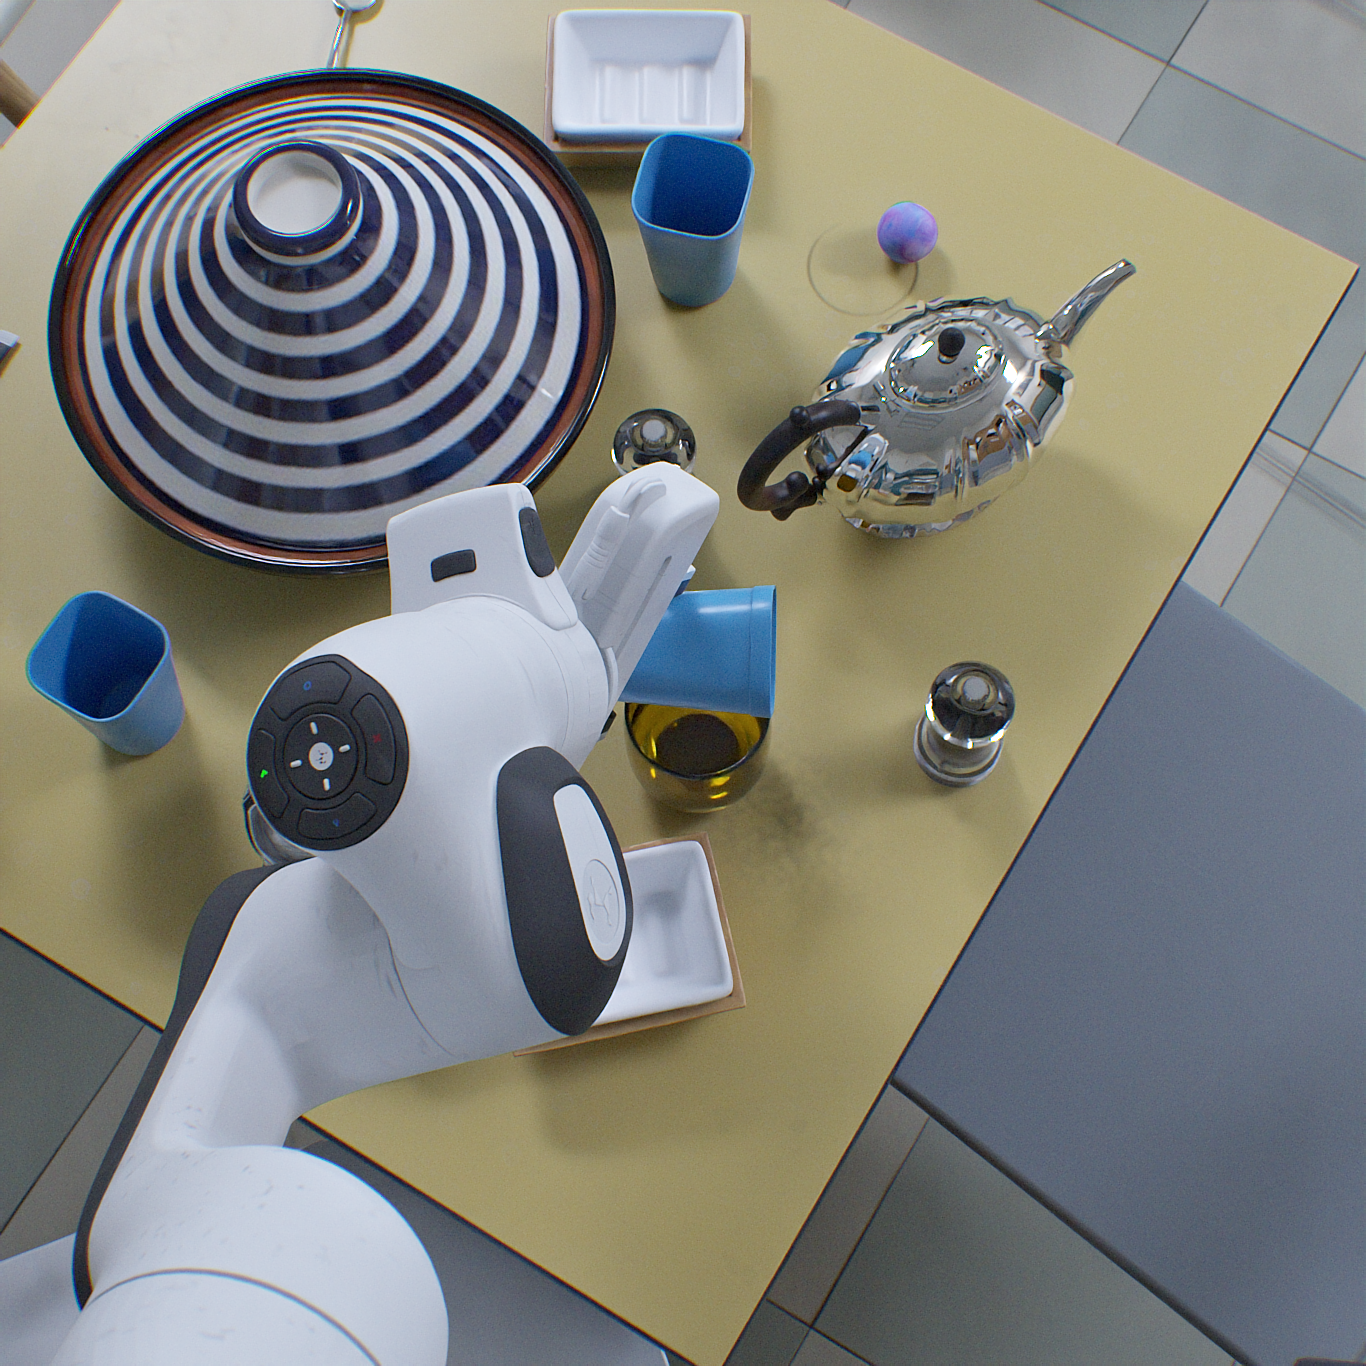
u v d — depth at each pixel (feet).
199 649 4.365
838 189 4.684
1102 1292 6.338
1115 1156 4.970
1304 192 7.464
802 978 4.151
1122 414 4.515
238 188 3.931
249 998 2.986
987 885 4.206
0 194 4.690
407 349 4.075
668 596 3.556
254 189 3.961
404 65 4.786
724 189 4.468
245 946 3.021
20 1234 6.407
